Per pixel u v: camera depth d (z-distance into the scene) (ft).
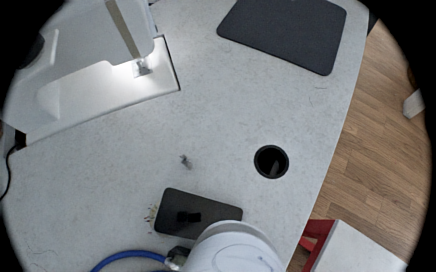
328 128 1.302
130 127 1.350
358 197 3.505
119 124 1.360
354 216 3.413
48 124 1.388
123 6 0.839
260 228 1.143
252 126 1.322
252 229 0.487
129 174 1.257
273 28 1.552
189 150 1.289
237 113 1.352
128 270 1.097
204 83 1.428
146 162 1.276
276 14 1.603
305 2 1.654
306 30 1.543
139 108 1.389
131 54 1.116
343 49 1.498
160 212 0.961
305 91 1.387
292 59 1.454
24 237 1.154
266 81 1.418
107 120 1.372
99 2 0.779
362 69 4.313
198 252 0.377
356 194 3.522
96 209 1.201
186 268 0.319
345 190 3.551
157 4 1.709
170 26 1.610
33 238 1.153
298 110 1.346
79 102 1.428
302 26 1.557
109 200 1.214
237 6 1.642
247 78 1.430
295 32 1.536
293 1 1.657
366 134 3.847
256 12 1.613
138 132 1.337
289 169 1.234
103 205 1.207
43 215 1.196
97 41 0.959
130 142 1.319
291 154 1.260
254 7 1.634
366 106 4.029
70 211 1.201
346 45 1.511
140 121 1.360
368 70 4.306
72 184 1.250
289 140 1.287
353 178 3.607
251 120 1.335
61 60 0.967
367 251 1.155
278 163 1.404
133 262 1.109
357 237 1.184
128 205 1.203
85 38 0.913
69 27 0.817
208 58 1.492
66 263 1.110
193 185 1.225
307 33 1.532
